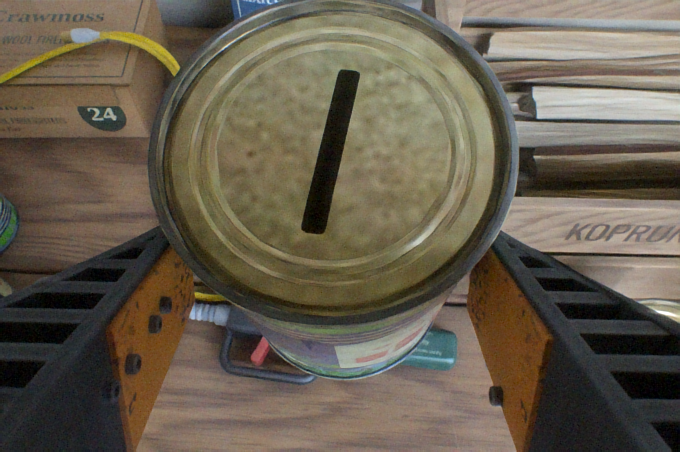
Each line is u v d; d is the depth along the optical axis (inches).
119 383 3.09
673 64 17.69
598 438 2.52
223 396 14.94
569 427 2.82
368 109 4.16
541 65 17.94
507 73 17.78
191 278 4.70
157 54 18.49
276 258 3.76
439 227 3.82
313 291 3.67
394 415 14.70
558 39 17.98
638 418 2.35
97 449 2.95
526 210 12.02
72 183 18.55
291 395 14.96
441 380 15.18
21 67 17.47
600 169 15.78
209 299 16.13
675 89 17.27
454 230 3.78
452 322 16.06
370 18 4.41
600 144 16.27
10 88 17.33
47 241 17.39
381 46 4.34
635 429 2.28
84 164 18.96
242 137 4.11
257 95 4.23
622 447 2.31
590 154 15.72
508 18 22.04
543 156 15.74
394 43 4.34
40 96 17.64
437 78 4.23
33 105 17.99
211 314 15.50
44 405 2.40
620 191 15.53
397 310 3.53
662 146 16.05
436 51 4.28
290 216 3.89
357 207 3.89
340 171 3.99
